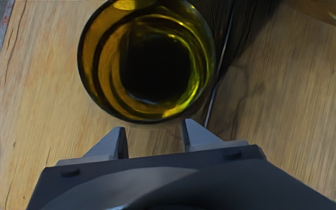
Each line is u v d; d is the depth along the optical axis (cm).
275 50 46.0
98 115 46.2
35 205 18.1
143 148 45.9
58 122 46.3
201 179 10.6
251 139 45.6
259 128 45.7
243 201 11.5
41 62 46.7
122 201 12.6
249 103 45.8
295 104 45.7
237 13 46.3
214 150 20.8
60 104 46.4
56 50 46.7
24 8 47.0
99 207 12.5
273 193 10.9
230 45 46.2
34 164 46.1
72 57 46.6
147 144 45.9
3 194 46.1
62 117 46.3
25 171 46.1
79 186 14.1
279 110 45.7
